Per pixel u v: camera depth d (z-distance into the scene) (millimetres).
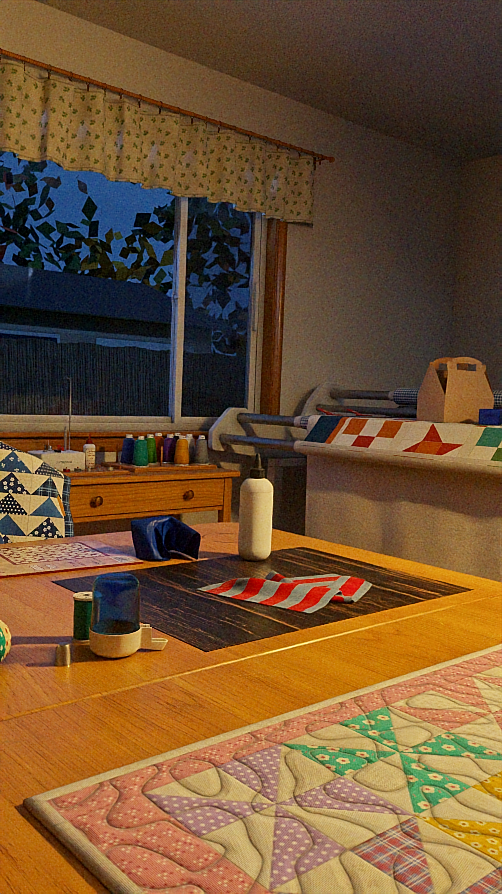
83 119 2927
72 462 2754
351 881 495
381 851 529
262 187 3457
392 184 4152
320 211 3826
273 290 3669
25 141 2813
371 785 617
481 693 819
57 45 2890
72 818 554
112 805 572
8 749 663
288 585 1194
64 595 1151
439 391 2762
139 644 914
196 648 937
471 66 3223
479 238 4445
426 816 575
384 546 2793
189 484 2923
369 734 709
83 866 507
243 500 1420
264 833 544
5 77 2696
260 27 2949
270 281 3683
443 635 1029
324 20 2876
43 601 1115
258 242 3667
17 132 2729
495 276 4372
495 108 3670
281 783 614
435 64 3215
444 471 2483
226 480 3035
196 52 3187
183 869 500
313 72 3336
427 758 667
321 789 607
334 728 718
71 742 680
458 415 2776
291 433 3608
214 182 3327
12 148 2724
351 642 984
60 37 2895
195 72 3289
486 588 1297
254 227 3652
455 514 2551
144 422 3370
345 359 4029
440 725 735
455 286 4571
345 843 536
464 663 910
